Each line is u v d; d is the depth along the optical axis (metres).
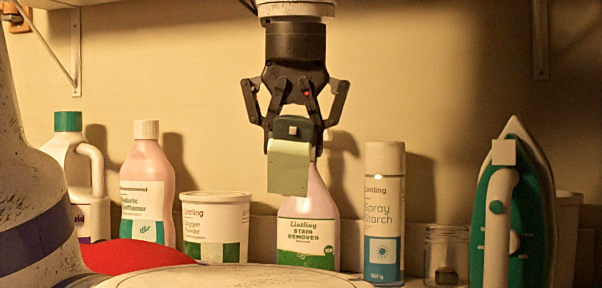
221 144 1.373
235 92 1.355
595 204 1.036
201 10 1.388
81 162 1.452
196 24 1.394
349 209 1.246
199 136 1.397
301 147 0.839
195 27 1.396
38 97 1.604
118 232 1.478
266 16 0.877
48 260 0.430
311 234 1.181
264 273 0.416
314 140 0.890
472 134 1.134
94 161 1.413
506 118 1.105
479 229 0.885
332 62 1.256
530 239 0.846
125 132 1.485
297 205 1.198
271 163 0.871
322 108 1.267
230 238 1.219
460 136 1.144
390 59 1.202
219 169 1.376
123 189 1.368
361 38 1.227
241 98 1.349
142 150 1.347
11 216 0.408
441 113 1.160
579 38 1.043
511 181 0.817
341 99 0.872
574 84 1.049
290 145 0.843
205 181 1.392
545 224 0.842
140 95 1.465
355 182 1.239
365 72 1.225
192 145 1.405
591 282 1.024
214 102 1.378
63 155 1.410
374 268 1.124
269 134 0.910
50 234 0.433
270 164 0.873
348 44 1.240
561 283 0.949
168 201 1.339
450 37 1.149
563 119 1.059
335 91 0.874
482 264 0.883
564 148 1.060
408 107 1.188
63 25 1.563
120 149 1.493
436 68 1.162
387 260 1.115
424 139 1.175
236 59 1.352
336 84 0.880
